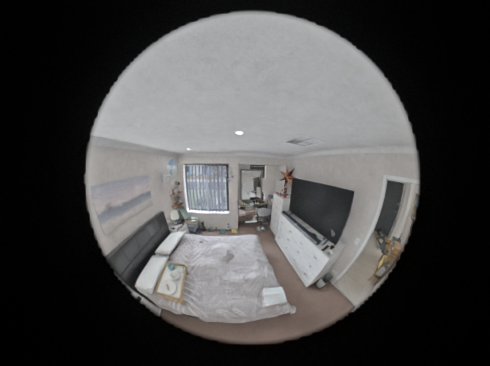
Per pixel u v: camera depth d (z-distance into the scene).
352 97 0.189
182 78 0.191
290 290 0.840
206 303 0.366
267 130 0.909
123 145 0.488
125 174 0.598
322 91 0.255
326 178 1.456
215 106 0.474
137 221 0.737
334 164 1.269
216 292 0.559
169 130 0.689
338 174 1.194
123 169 0.553
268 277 0.852
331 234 0.959
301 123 0.652
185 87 0.252
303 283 0.922
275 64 0.180
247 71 0.226
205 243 1.443
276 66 0.189
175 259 0.863
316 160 1.699
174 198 2.122
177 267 0.636
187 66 0.141
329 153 1.350
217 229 2.782
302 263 1.147
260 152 2.432
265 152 2.392
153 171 1.301
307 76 0.202
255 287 0.674
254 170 3.413
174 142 1.135
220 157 2.569
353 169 0.910
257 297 0.543
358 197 0.809
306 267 1.024
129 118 0.228
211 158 2.520
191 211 2.596
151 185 1.239
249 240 1.668
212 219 2.725
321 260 0.810
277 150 2.007
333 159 1.282
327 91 0.241
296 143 1.299
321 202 1.268
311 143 1.158
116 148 0.372
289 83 0.271
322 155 1.530
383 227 0.960
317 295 0.559
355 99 0.188
